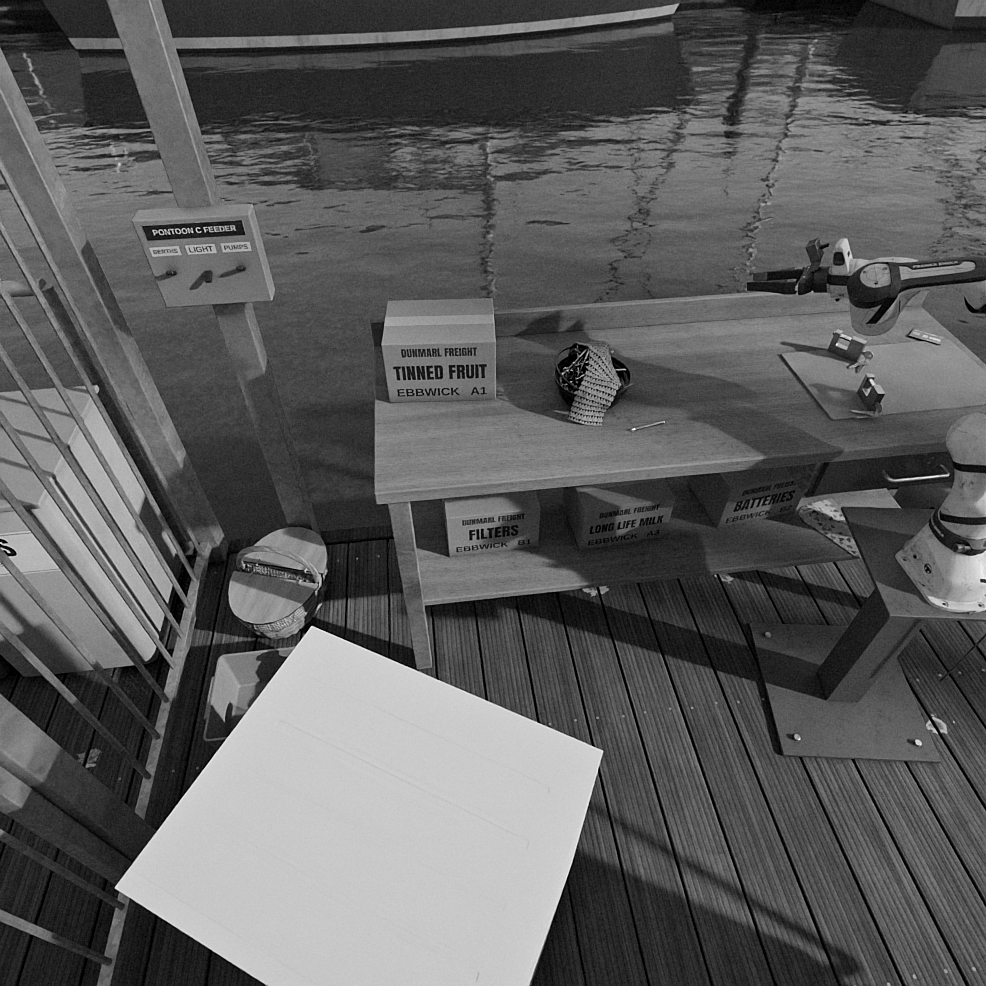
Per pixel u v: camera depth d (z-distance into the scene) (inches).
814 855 68.33
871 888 66.21
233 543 98.28
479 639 86.67
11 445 66.56
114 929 60.76
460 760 43.34
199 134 57.83
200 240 59.66
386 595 91.52
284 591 83.15
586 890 66.22
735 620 88.36
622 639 86.42
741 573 93.85
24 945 63.24
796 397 68.19
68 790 52.80
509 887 38.17
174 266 61.05
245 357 71.46
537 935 36.53
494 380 66.31
